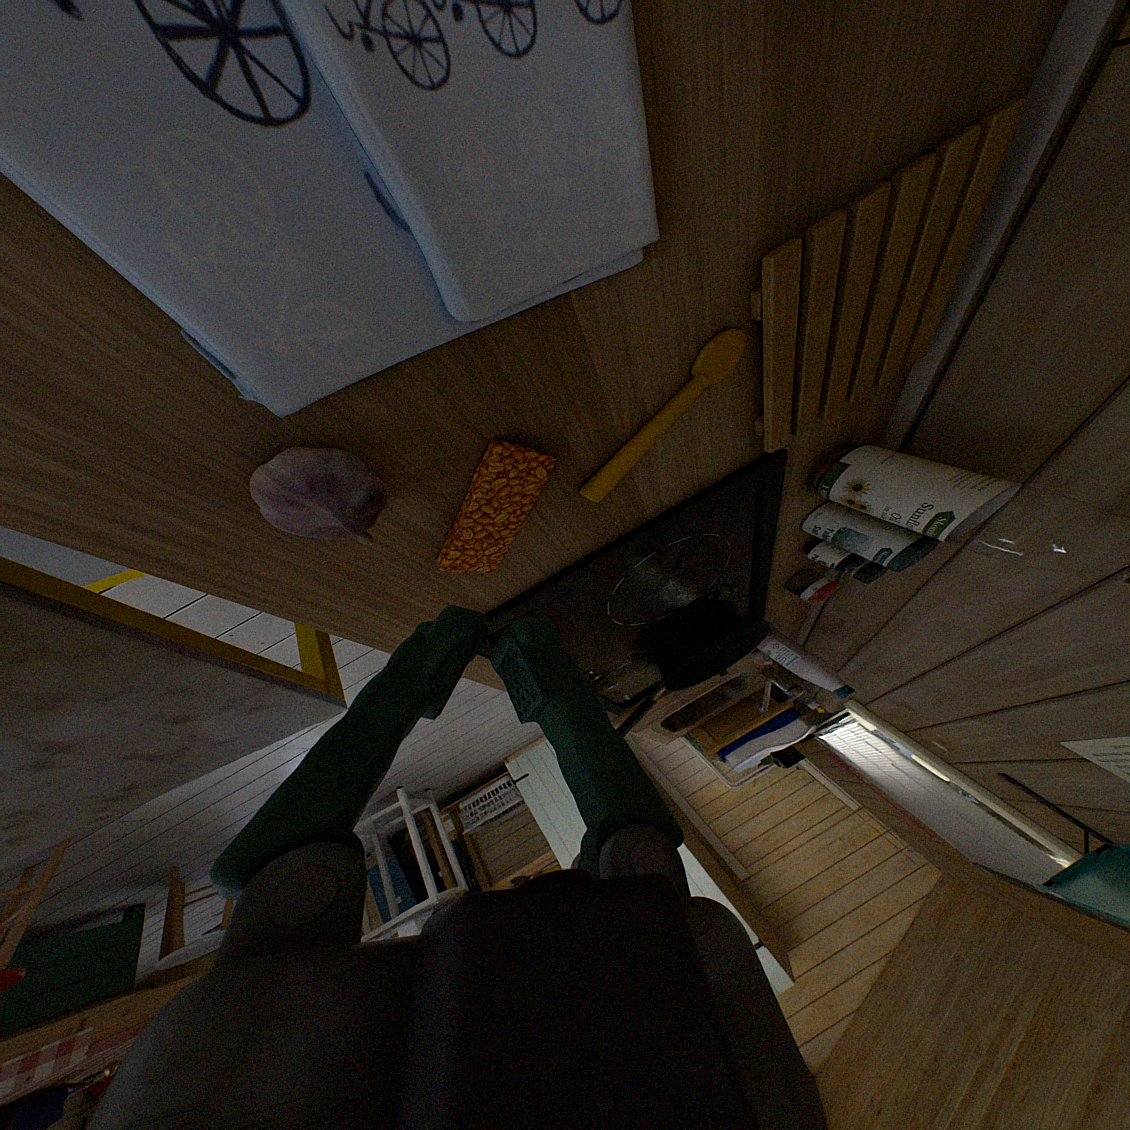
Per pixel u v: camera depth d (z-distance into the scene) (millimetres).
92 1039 1167
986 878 1638
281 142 117
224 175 115
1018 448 357
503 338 190
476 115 126
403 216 140
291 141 117
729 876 2574
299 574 236
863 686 1045
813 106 176
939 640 655
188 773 366
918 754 1065
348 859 68
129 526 178
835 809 2612
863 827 2514
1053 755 665
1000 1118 1197
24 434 142
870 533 457
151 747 320
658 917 50
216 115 108
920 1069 1535
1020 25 190
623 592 432
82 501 164
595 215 158
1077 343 280
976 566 488
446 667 116
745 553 503
